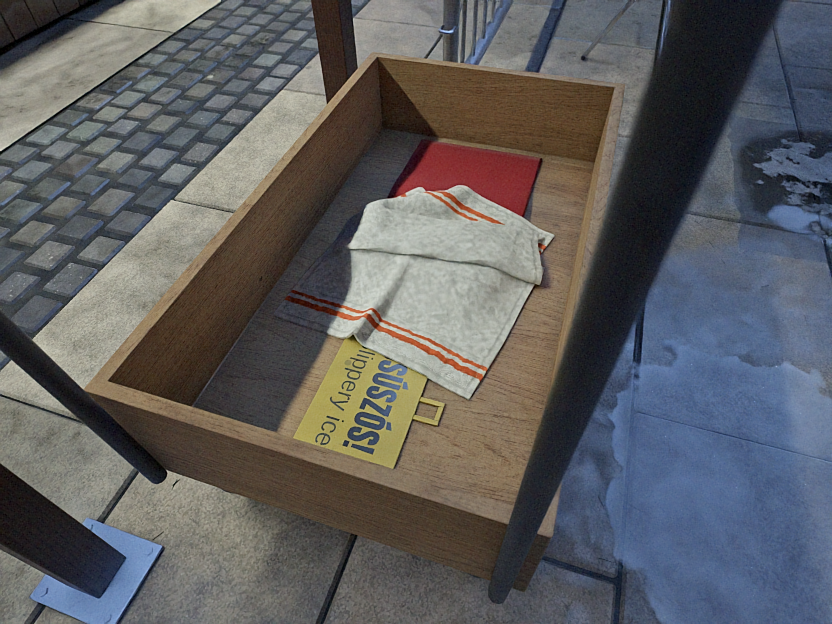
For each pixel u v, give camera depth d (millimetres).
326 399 746
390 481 504
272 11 2198
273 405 746
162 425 580
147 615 759
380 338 808
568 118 1059
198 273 696
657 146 136
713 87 120
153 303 1150
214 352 772
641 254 162
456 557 589
